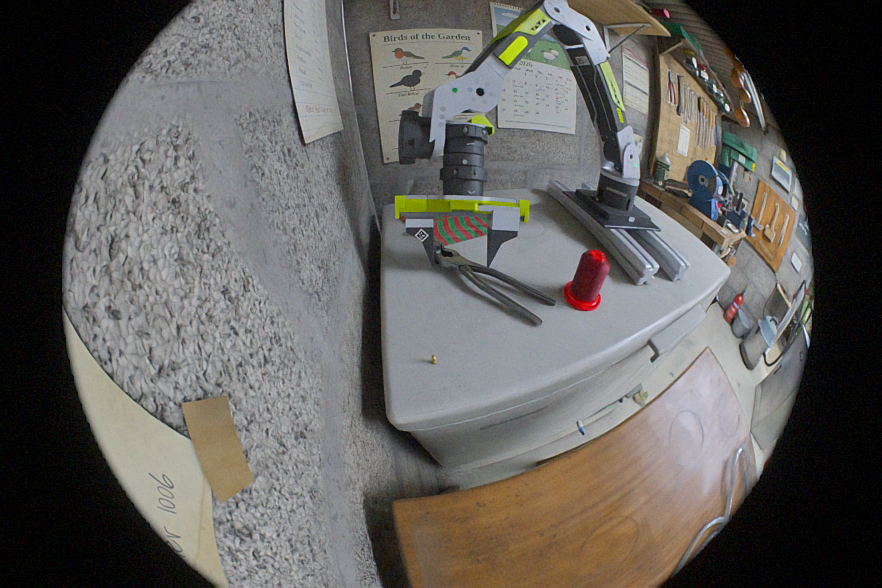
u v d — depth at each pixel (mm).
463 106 217
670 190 678
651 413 140
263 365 95
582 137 605
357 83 424
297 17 88
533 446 776
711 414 98
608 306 268
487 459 766
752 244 551
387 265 380
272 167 124
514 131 583
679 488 62
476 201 279
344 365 217
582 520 88
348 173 374
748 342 540
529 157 645
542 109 534
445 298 311
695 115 410
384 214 550
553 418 416
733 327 786
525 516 106
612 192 362
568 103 518
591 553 57
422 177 642
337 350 205
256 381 85
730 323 860
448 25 341
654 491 78
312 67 164
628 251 303
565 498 110
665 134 524
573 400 337
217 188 69
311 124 185
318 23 144
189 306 53
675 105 411
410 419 198
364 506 135
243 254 94
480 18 326
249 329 91
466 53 406
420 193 677
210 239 68
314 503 81
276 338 115
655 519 52
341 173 324
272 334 111
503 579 61
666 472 86
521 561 73
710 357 151
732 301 831
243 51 52
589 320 256
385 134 535
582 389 297
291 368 122
